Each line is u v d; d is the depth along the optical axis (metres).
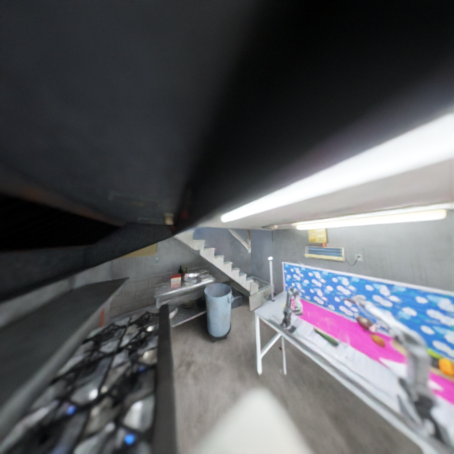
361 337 1.055
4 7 0.119
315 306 1.509
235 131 0.239
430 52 0.076
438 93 0.055
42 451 0.488
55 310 0.691
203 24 0.124
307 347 0.941
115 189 0.500
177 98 0.184
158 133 0.242
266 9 0.118
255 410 0.201
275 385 1.264
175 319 1.956
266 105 0.190
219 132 0.241
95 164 0.338
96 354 0.881
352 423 1.029
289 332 1.055
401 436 0.977
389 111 0.065
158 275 2.240
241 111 0.203
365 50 0.099
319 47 0.128
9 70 0.159
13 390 0.331
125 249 1.363
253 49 0.140
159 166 0.347
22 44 0.139
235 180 0.265
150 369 0.754
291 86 0.153
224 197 0.312
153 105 0.193
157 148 0.280
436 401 0.555
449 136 0.222
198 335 1.900
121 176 0.400
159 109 0.199
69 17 0.122
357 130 0.075
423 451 0.919
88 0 0.114
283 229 2.903
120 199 0.620
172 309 2.066
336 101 0.113
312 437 0.957
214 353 1.604
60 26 0.127
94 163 0.334
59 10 0.119
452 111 0.058
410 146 0.079
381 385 0.701
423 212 1.054
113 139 0.256
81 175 0.394
